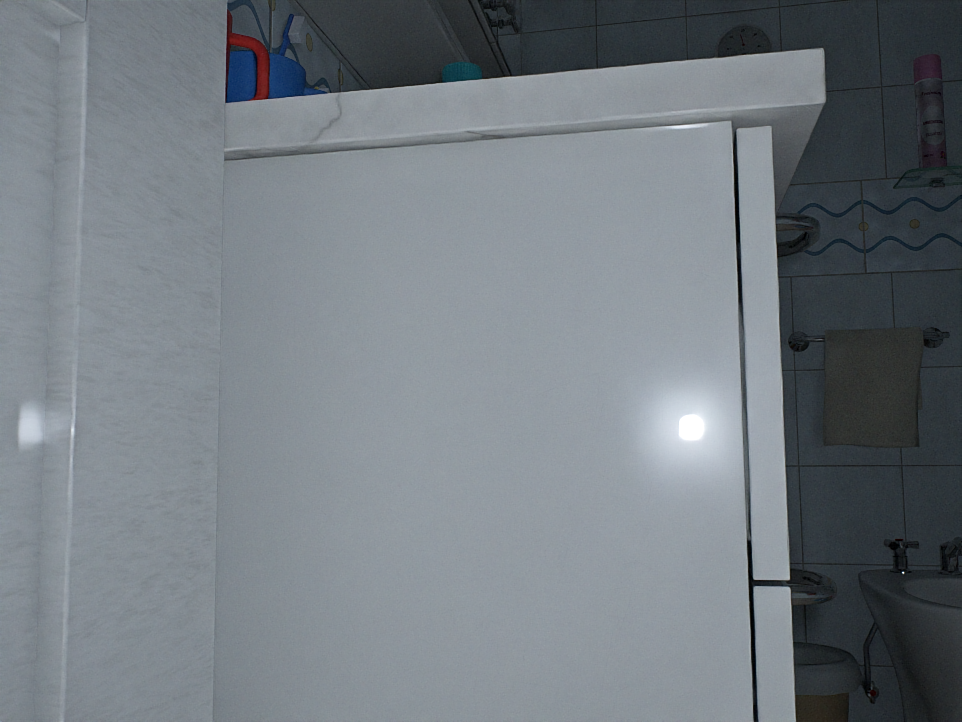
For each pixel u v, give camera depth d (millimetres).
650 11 2083
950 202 1911
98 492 382
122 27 407
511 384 490
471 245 501
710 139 480
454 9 1242
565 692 468
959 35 1939
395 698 486
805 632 1890
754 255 472
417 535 492
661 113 475
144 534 409
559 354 486
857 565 1882
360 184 518
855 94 1972
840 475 1905
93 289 383
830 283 1945
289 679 499
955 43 1939
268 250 526
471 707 478
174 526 430
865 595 1734
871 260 1933
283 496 510
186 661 435
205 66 469
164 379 427
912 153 1936
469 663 480
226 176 536
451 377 497
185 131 450
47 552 367
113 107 400
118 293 398
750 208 474
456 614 484
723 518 461
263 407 518
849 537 1890
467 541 486
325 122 513
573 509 476
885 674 1851
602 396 479
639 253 482
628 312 480
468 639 481
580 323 485
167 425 428
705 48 2049
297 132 516
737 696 451
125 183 405
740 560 457
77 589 368
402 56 1125
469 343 496
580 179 492
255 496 514
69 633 363
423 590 489
